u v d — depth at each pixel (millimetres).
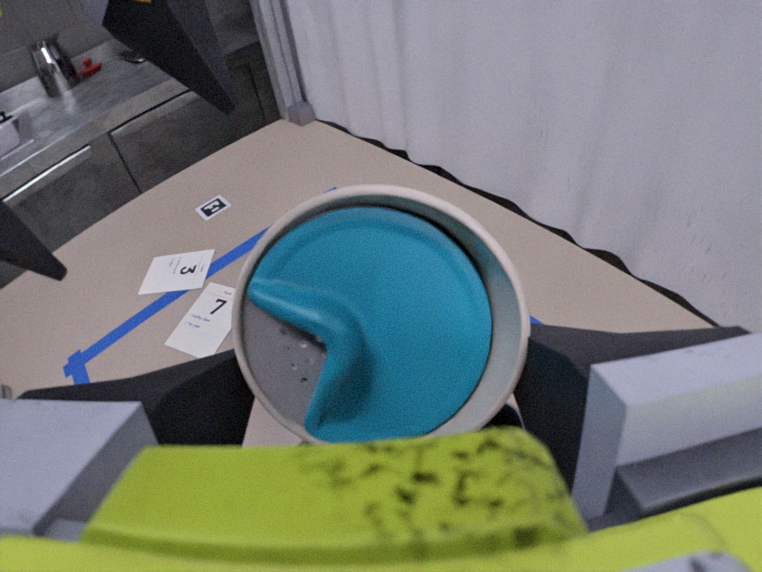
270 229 91
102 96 829
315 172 682
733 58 253
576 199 476
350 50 622
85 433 51
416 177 636
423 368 100
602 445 52
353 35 599
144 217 669
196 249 587
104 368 458
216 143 976
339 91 719
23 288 592
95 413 56
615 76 343
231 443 90
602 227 465
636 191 410
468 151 565
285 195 648
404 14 491
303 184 662
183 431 70
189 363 94
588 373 59
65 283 581
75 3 986
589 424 57
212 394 85
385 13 530
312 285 96
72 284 577
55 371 462
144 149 855
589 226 470
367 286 97
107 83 911
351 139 743
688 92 300
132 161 849
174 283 542
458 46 470
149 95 784
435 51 511
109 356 470
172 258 579
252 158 747
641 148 376
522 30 401
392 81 608
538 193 509
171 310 510
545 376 76
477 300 97
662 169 365
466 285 97
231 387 95
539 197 512
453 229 92
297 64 786
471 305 98
